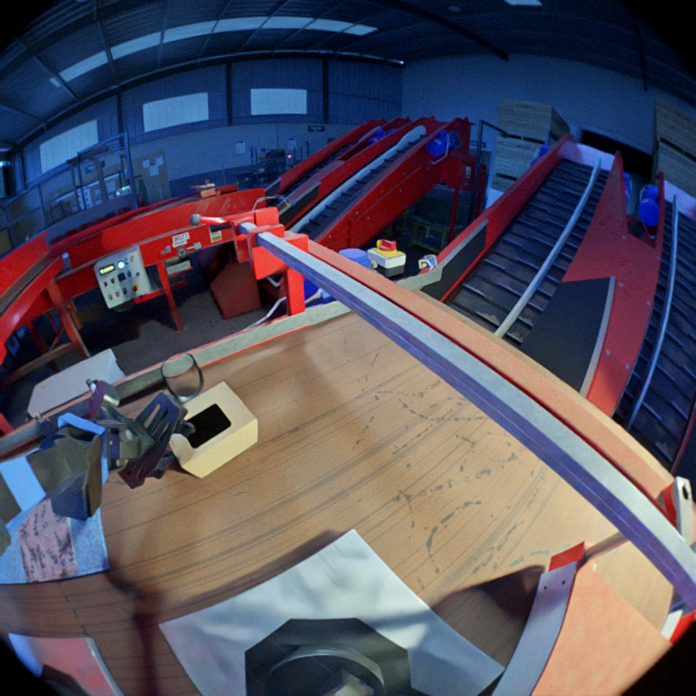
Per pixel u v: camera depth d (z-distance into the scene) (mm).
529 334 1139
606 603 113
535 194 1576
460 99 8184
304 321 757
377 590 272
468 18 3288
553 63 3994
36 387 537
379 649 195
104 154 5512
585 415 203
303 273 341
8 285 669
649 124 2424
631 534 74
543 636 136
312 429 512
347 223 2595
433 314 343
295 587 275
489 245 1517
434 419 525
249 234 440
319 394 581
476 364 186
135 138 6017
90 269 1525
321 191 2777
